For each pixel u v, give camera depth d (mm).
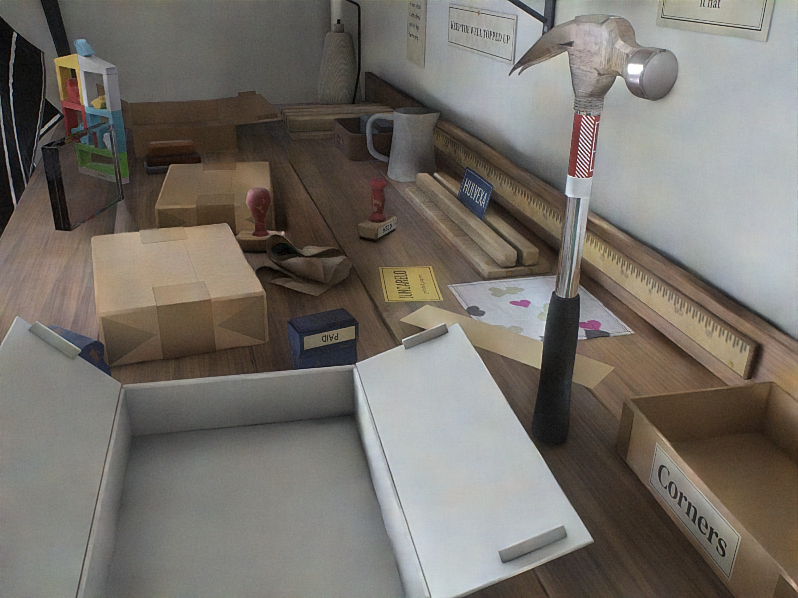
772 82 678
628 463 605
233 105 1602
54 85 2291
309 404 642
